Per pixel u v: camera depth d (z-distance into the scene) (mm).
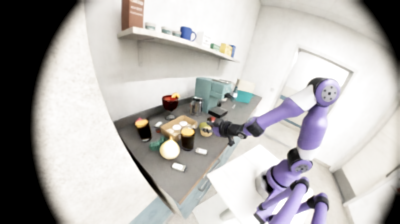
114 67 364
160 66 594
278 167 336
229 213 680
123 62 391
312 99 178
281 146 2243
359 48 826
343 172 1482
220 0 648
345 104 1287
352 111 1248
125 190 232
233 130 342
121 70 401
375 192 675
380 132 939
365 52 793
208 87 743
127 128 511
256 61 1824
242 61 1796
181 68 757
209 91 755
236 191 364
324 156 1840
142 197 313
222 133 365
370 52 744
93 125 124
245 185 393
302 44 1296
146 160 394
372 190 728
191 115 799
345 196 1179
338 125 1479
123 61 388
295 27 1217
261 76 1911
